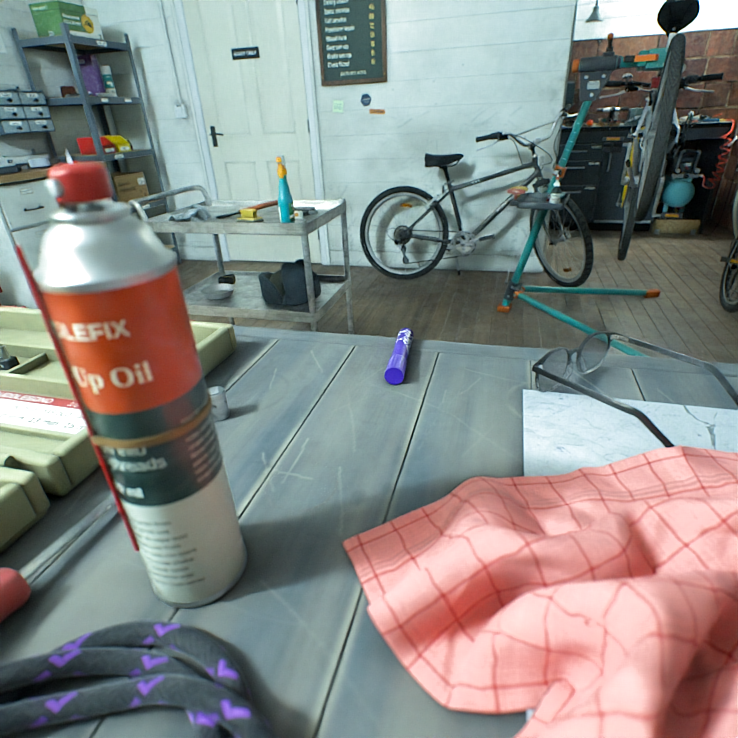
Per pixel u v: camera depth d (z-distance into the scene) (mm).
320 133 3535
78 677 245
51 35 3102
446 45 3071
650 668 169
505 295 2883
